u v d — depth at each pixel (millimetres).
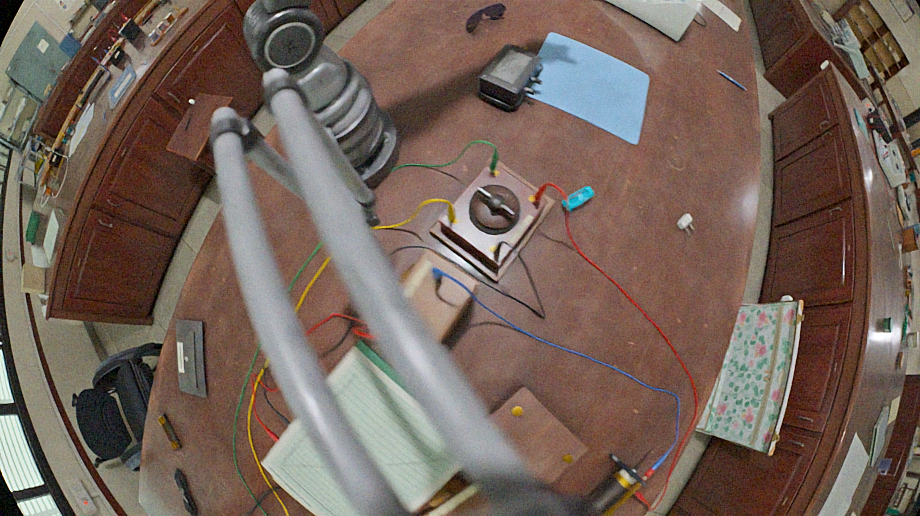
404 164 614
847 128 815
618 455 505
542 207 535
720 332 552
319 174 118
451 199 600
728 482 930
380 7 1848
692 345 547
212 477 469
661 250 586
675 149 635
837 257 840
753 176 631
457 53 676
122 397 816
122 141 797
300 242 582
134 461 692
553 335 553
